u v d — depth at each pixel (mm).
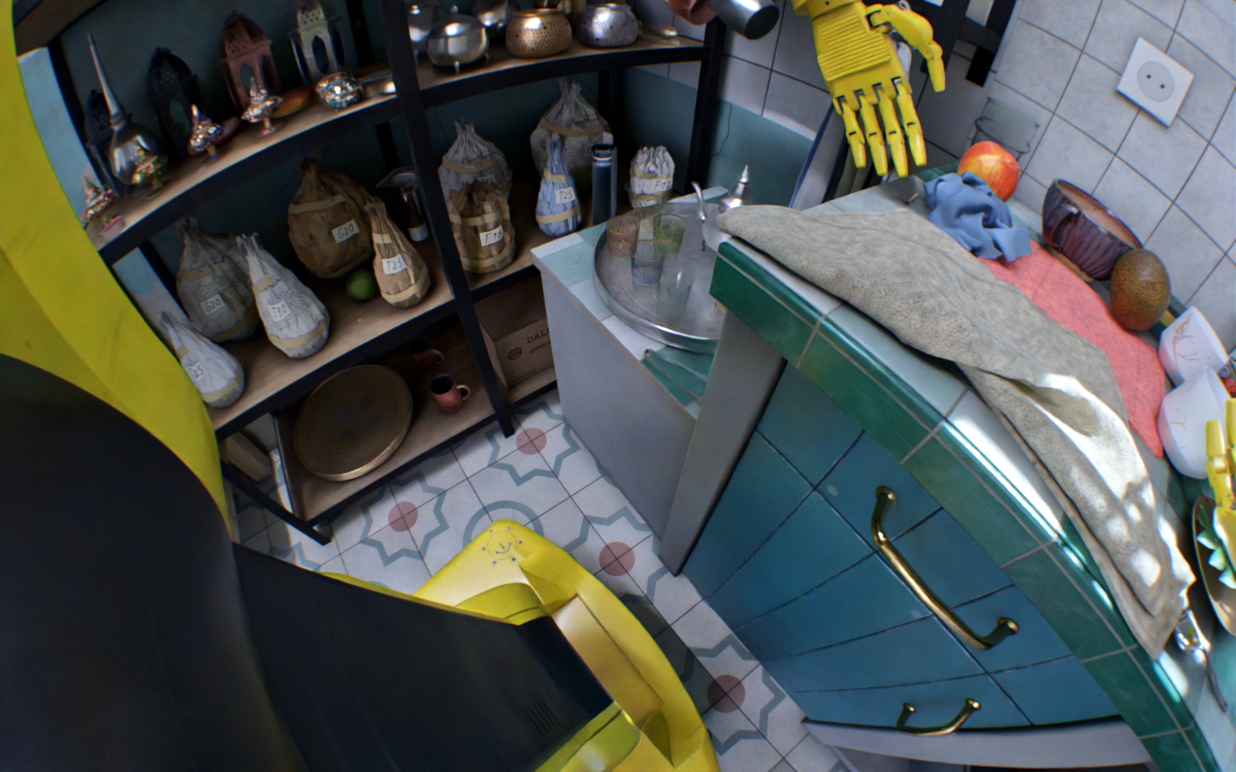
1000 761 315
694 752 490
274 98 406
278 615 97
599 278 687
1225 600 146
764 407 436
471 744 143
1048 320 288
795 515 468
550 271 744
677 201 847
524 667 282
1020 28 335
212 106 477
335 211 660
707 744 499
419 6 518
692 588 984
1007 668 285
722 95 821
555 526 1050
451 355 1185
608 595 664
